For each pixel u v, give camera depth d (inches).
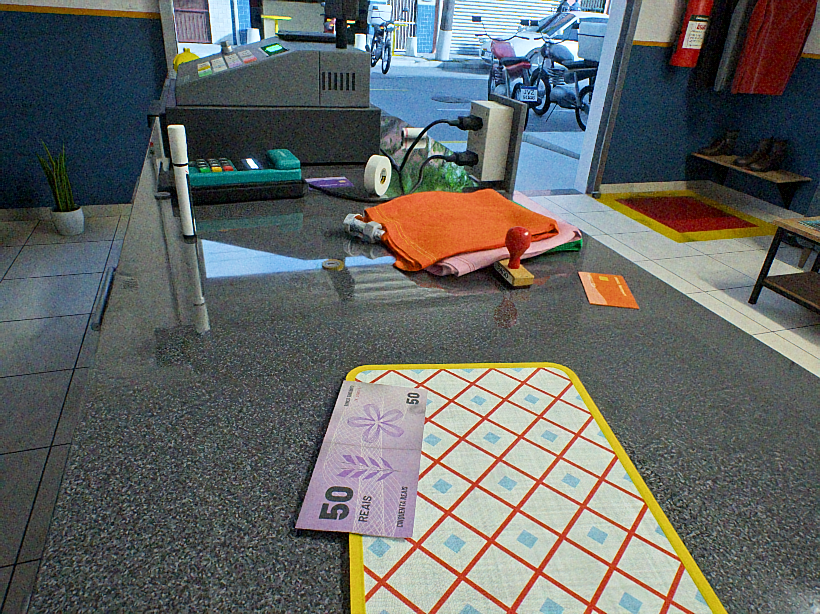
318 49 39.30
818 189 119.69
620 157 167.86
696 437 17.14
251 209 32.61
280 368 18.93
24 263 105.08
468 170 40.32
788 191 156.03
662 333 22.73
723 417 18.10
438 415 17.02
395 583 12.01
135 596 11.56
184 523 13.21
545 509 14.06
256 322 21.47
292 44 41.81
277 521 13.43
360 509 13.60
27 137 116.50
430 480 14.67
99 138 120.87
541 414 17.38
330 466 14.84
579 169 170.93
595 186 165.68
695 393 19.18
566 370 19.62
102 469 14.52
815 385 20.08
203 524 13.22
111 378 17.87
